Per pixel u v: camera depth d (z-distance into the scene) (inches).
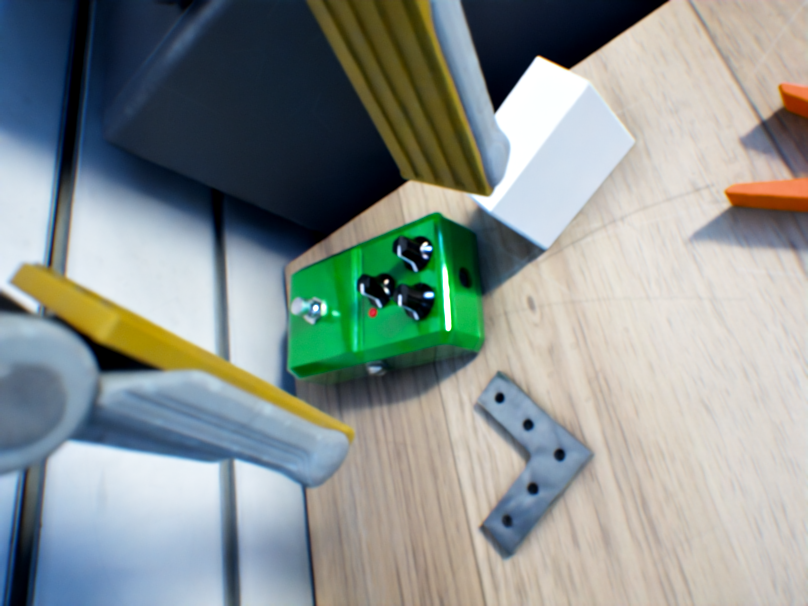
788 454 7.68
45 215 12.07
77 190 12.90
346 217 16.86
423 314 10.57
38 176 12.32
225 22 10.56
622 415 9.23
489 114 4.40
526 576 9.66
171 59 11.12
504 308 11.19
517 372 10.67
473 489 10.71
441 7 3.47
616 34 12.43
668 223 9.46
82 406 2.38
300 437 3.67
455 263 10.95
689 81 9.78
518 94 9.43
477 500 10.60
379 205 14.33
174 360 2.73
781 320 8.08
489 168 4.60
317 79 12.11
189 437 2.98
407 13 3.40
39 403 2.21
